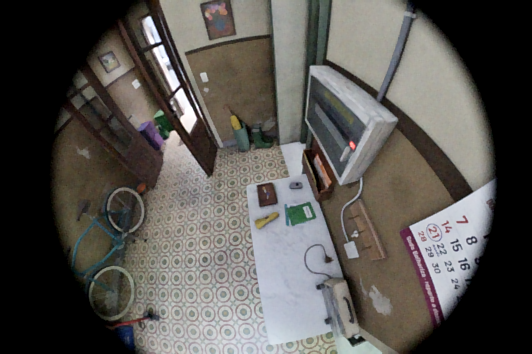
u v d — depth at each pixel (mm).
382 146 338
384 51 237
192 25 1001
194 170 2250
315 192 798
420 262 233
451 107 146
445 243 176
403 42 178
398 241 319
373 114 275
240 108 1947
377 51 255
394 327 294
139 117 2252
